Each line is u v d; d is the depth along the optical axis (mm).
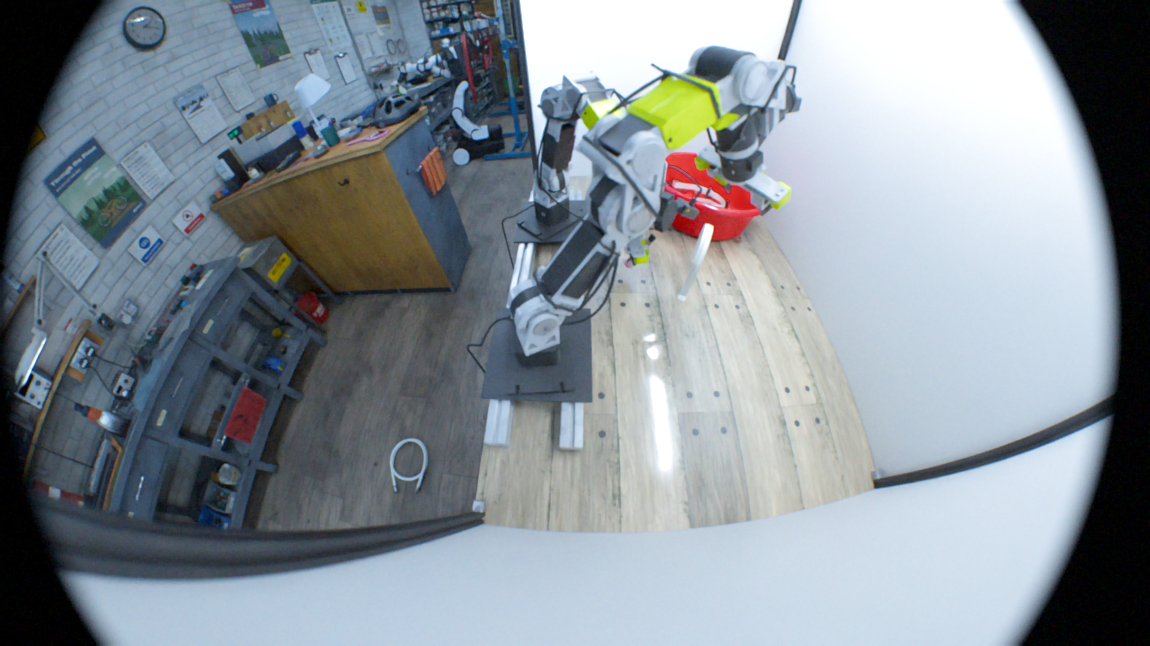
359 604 84
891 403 352
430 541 234
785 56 511
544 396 473
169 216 773
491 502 416
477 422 1341
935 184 234
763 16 446
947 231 229
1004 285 139
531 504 413
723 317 597
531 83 707
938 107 180
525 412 504
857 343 453
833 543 153
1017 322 120
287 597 65
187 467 848
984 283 173
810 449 413
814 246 581
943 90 158
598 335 590
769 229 773
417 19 2386
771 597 100
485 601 121
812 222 578
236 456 916
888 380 366
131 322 592
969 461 167
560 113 441
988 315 169
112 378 481
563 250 371
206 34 561
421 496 1135
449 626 87
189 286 844
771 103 216
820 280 569
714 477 414
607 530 384
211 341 845
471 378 1480
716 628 83
